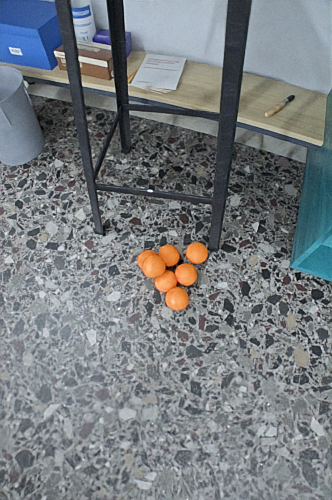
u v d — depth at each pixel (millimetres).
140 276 772
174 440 581
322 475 547
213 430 590
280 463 557
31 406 611
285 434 583
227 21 322
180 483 542
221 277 770
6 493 535
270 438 580
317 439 577
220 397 624
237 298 741
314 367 652
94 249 811
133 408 613
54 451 568
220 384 639
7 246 815
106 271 779
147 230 841
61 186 923
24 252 806
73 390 630
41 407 610
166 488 538
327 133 728
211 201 637
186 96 831
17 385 632
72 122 1082
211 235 736
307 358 663
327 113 785
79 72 411
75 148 1009
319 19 721
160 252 755
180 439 582
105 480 544
